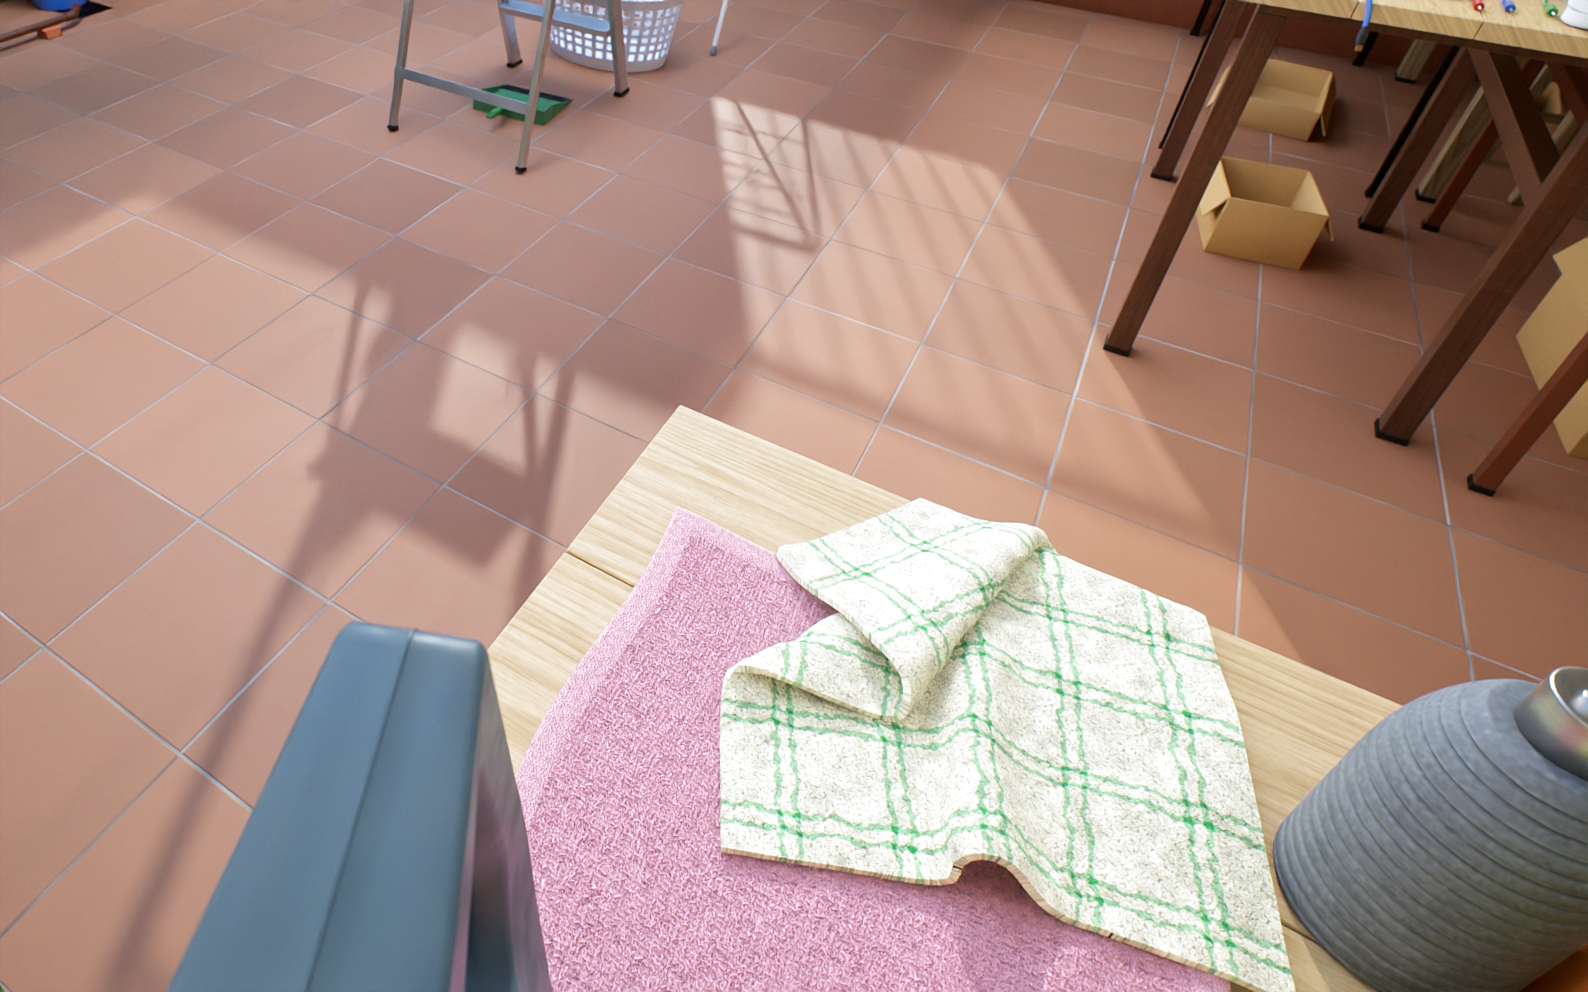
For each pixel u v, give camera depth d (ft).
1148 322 7.111
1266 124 9.666
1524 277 5.367
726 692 1.543
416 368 6.610
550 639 1.671
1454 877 1.130
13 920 3.848
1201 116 9.972
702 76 10.679
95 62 10.820
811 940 1.288
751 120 9.795
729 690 1.545
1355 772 1.253
